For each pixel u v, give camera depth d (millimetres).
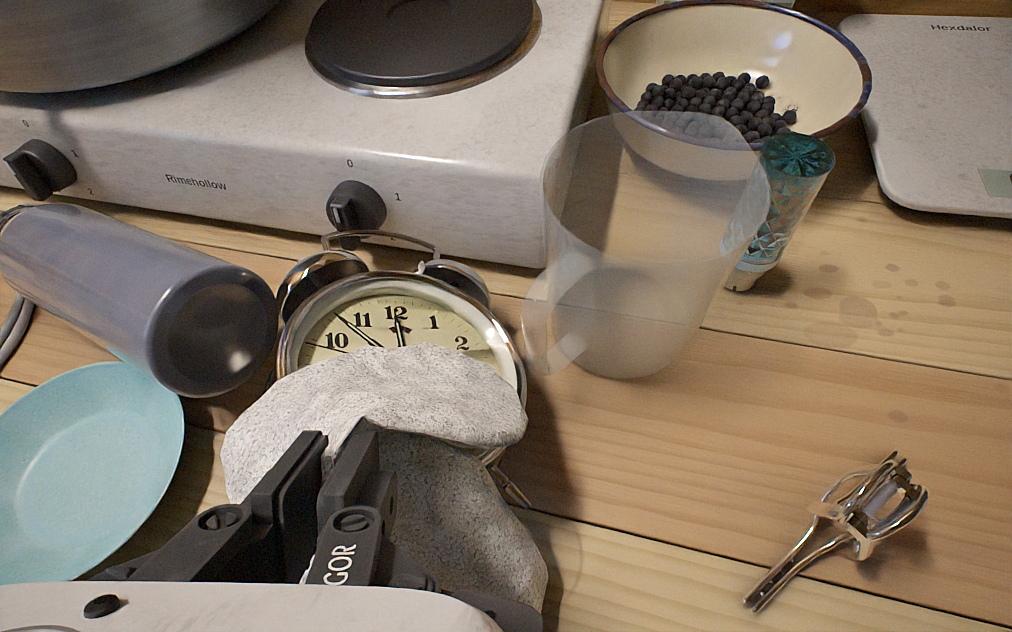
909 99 377
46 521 270
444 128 305
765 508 251
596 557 245
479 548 202
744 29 391
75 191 390
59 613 82
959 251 324
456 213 311
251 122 323
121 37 317
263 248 369
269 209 350
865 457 260
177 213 396
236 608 84
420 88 322
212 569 108
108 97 350
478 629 82
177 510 272
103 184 376
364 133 308
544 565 225
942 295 308
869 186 359
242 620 81
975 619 223
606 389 291
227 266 245
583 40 345
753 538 244
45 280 273
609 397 288
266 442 181
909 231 335
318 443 156
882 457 260
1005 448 258
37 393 294
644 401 285
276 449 178
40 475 284
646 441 273
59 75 324
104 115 339
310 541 149
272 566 128
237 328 264
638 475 264
